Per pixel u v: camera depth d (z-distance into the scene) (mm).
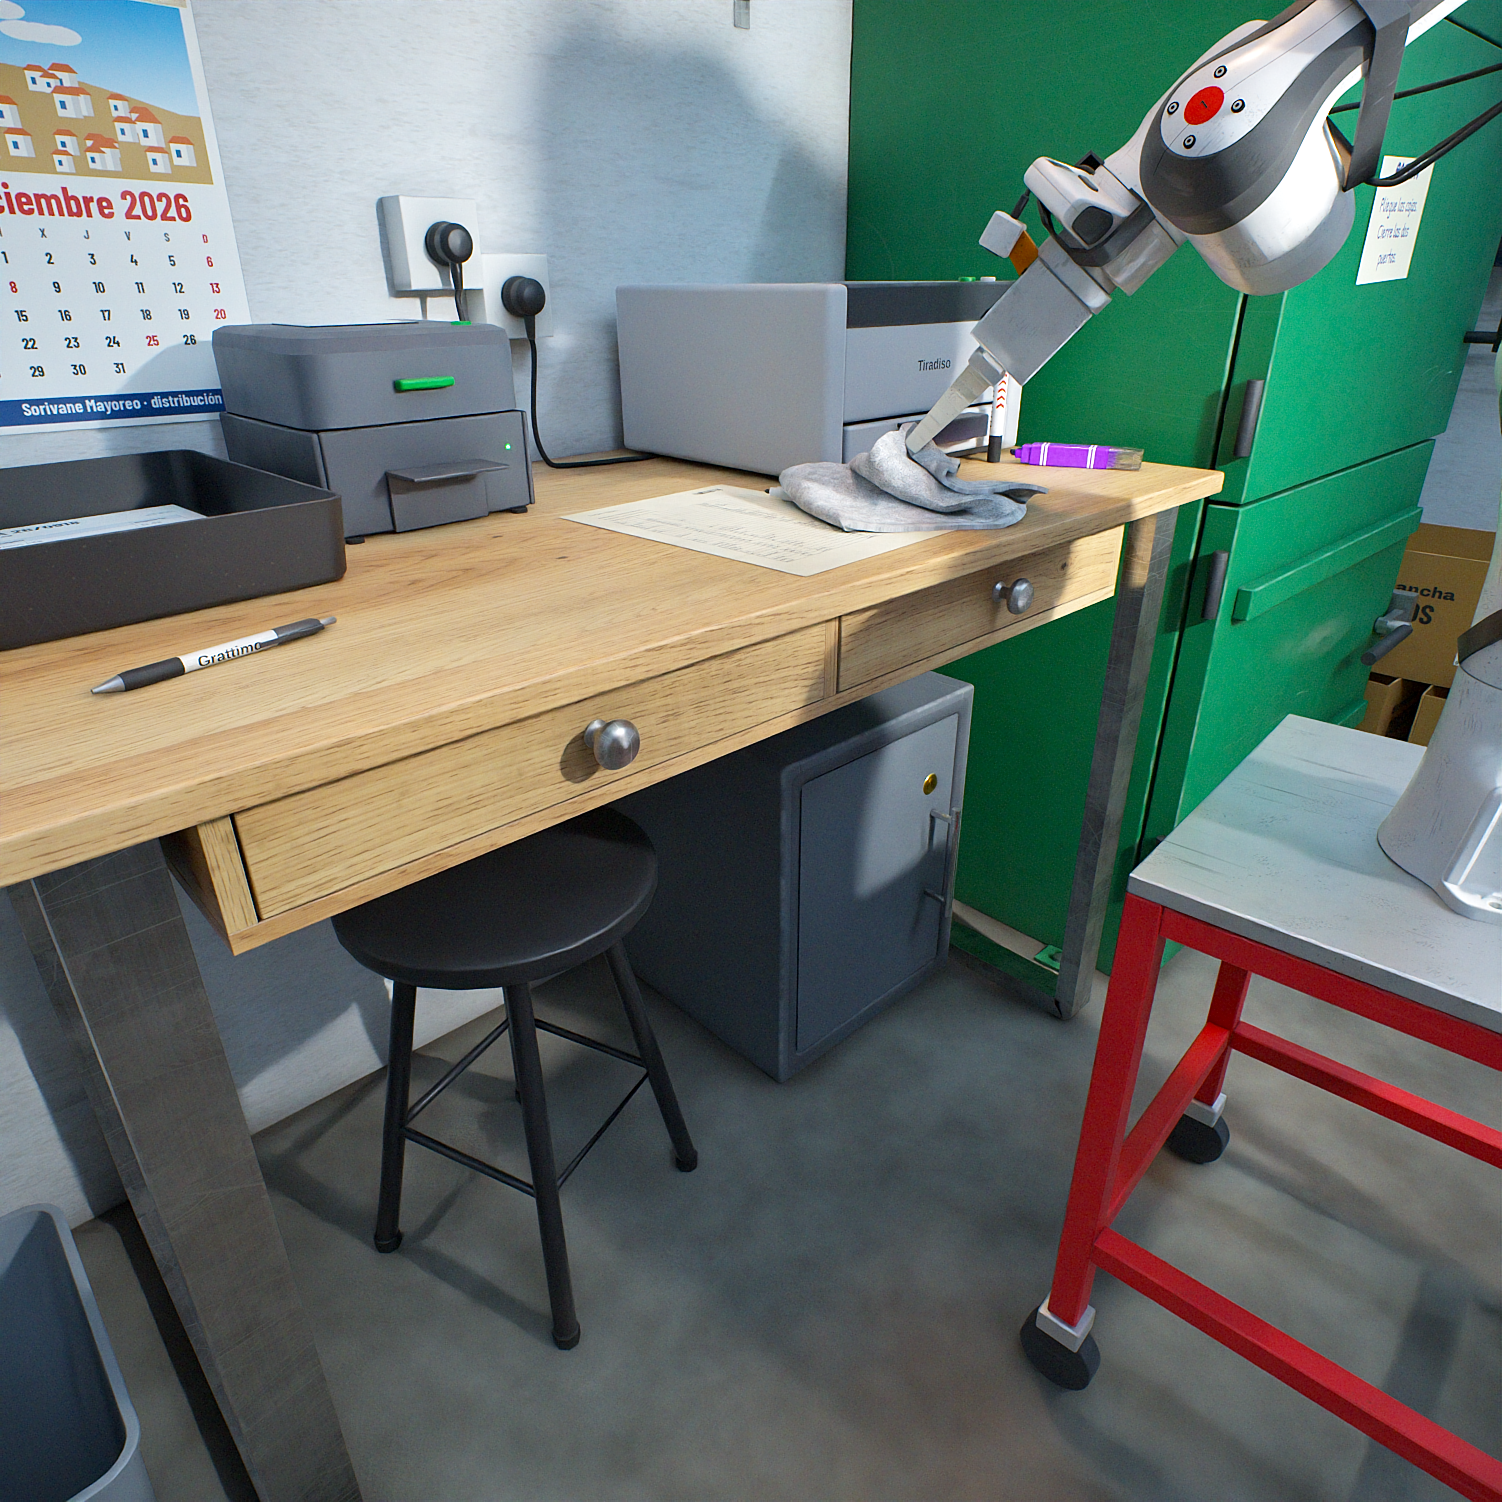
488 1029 1377
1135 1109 1234
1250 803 786
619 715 662
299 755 459
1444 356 1484
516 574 726
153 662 564
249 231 913
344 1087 1280
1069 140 1147
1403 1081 1272
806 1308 1000
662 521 876
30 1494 796
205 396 928
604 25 1081
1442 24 1096
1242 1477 856
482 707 518
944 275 1317
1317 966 629
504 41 1014
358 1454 879
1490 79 1253
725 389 1057
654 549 789
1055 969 1480
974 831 1574
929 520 845
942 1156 1171
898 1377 936
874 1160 1166
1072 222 715
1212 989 1439
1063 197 708
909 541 802
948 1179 1141
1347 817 765
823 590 681
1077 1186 825
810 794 1127
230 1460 876
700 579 709
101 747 461
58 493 842
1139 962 714
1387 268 1208
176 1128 512
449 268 1010
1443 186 1257
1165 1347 960
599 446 1243
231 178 890
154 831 425
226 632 612
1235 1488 848
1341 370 1212
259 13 867
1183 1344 962
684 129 1187
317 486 790
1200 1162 1159
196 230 883
